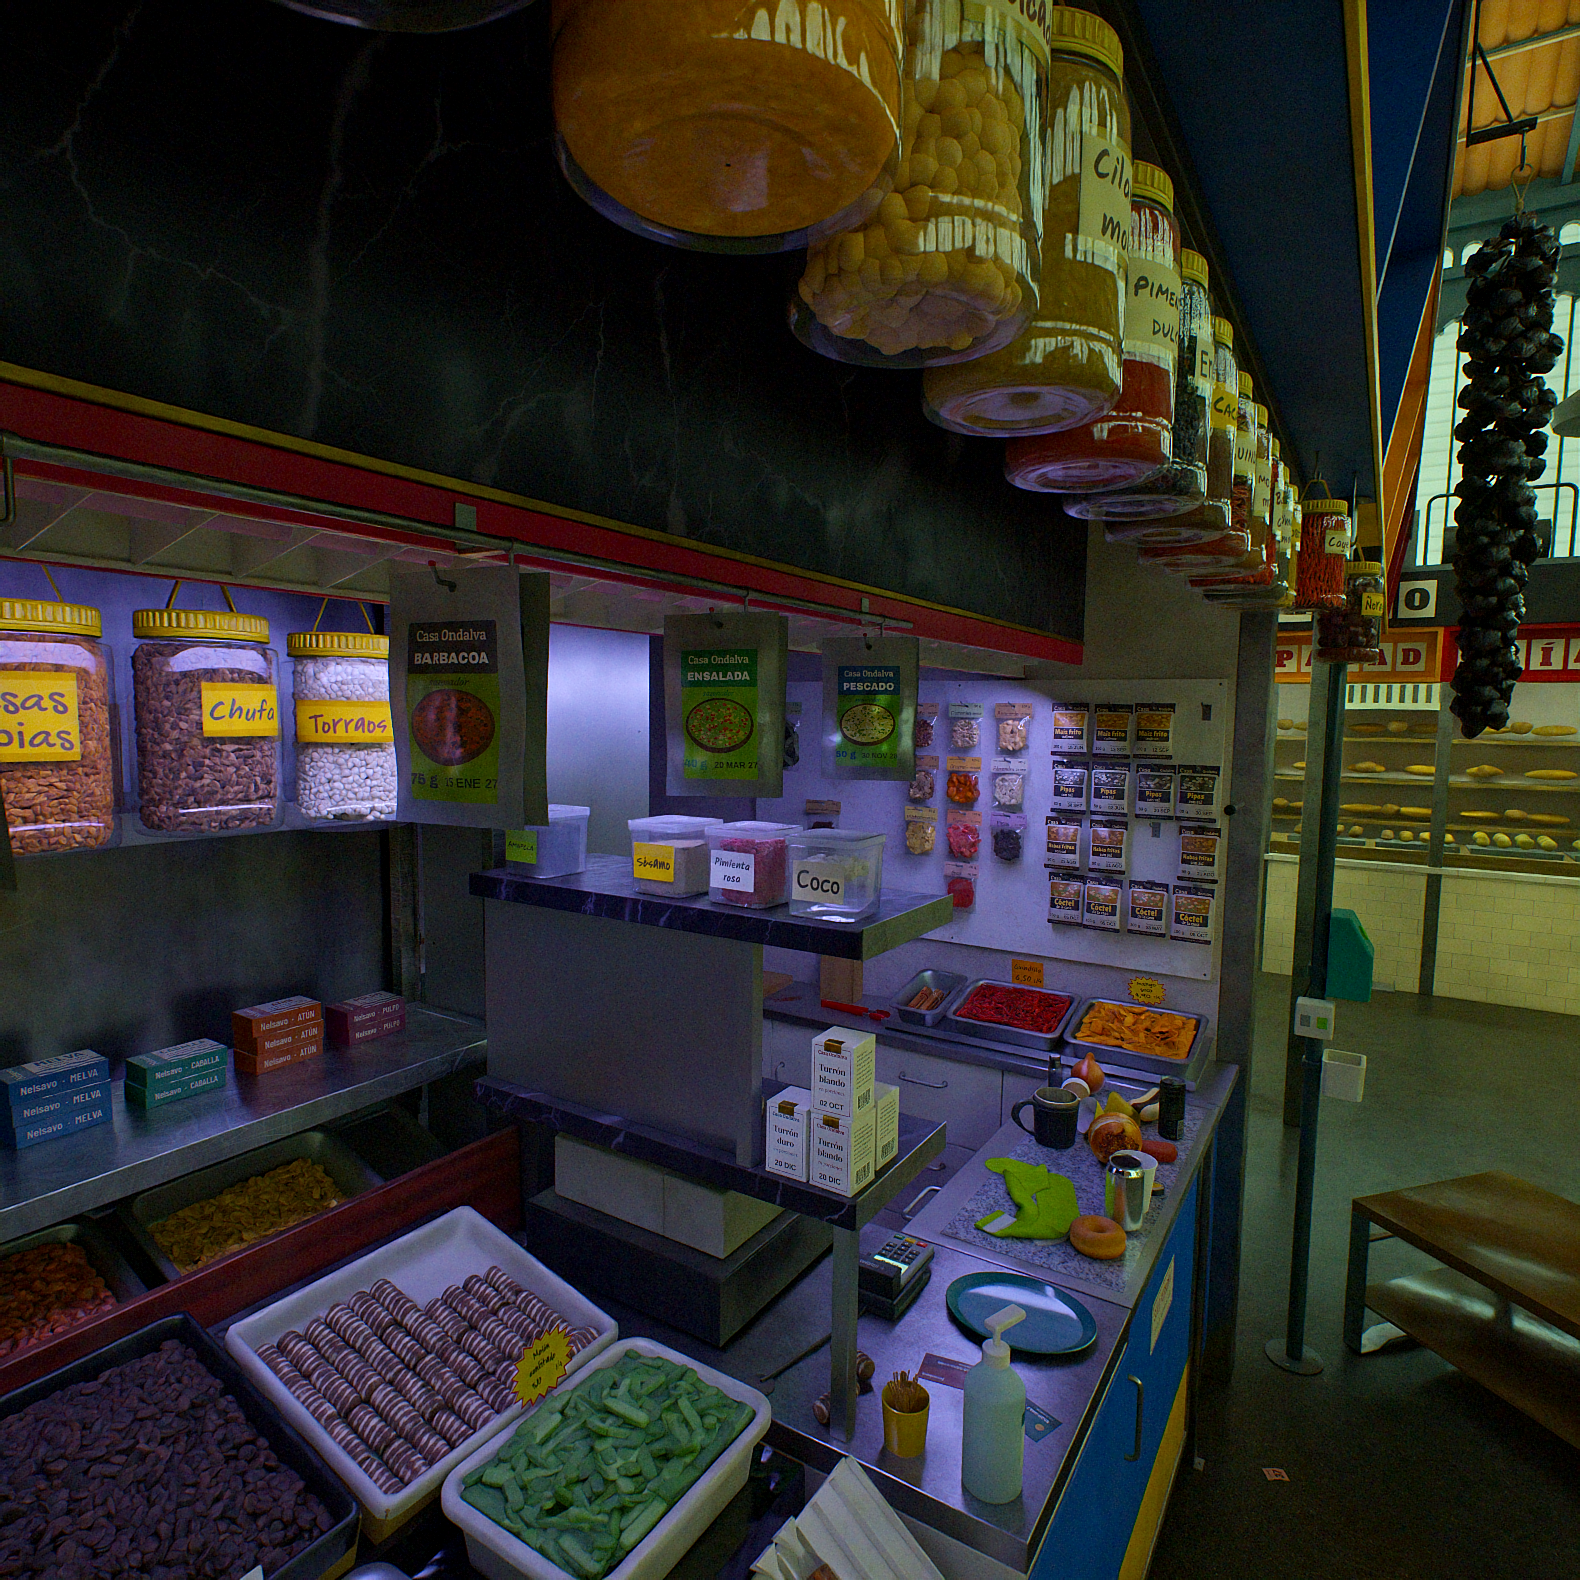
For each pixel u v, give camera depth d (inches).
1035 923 109.62
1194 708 98.89
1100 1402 52.45
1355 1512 86.04
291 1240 51.96
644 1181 58.03
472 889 59.03
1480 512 57.67
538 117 36.71
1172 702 100.00
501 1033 60.29
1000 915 111.82
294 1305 48.49
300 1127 52.63
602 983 55.24
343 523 31.07
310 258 29.62
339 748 43.13
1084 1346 53.82
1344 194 41.32
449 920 69.03
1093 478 33.42
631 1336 55.03
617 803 70.50
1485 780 309.92
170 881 57.64
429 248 33.15
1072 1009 103.55
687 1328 54.86
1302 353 59.29
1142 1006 102.70
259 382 28.54
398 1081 57.78
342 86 30.16
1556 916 234.41
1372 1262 125.83
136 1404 40.01
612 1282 57.89
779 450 52.28
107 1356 42.51
